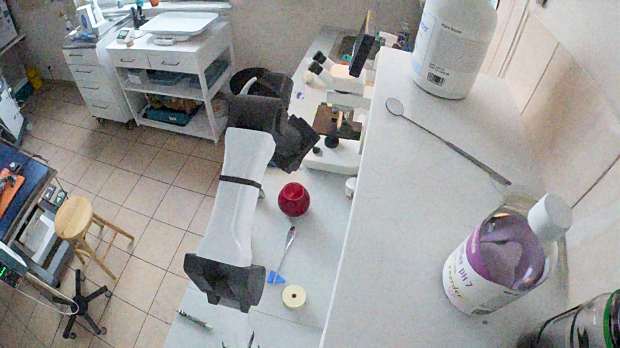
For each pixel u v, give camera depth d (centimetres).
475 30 31.0
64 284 142.7
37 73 278.6
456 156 32.8
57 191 189.0
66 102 265.6
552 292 21.7
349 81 79.6
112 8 199.4
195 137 235.0
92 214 134.5
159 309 145.3
